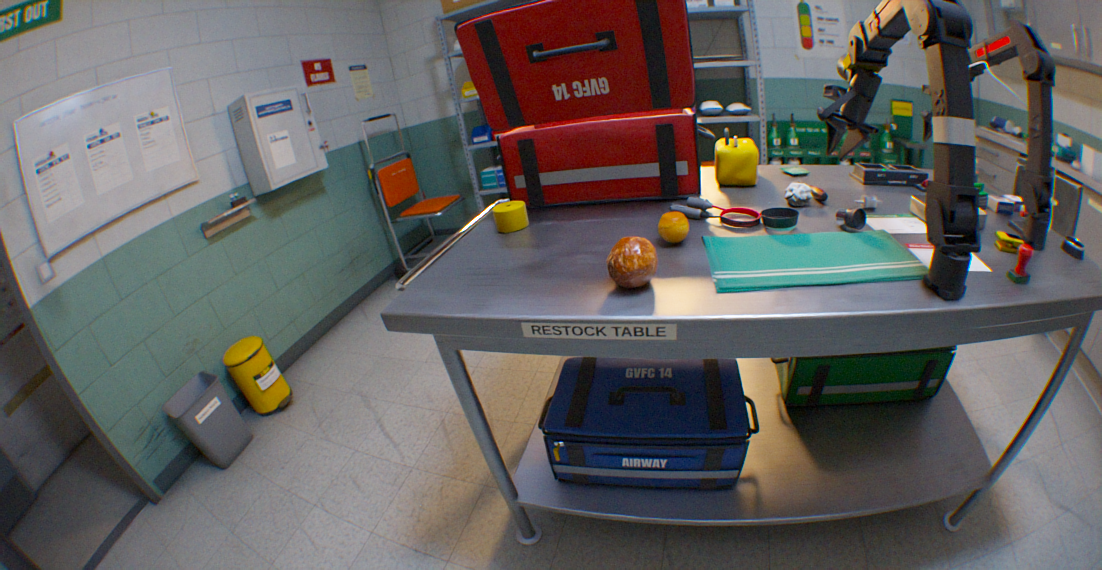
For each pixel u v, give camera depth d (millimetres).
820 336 392
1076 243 238
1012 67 963
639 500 817
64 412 1297
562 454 850
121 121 989
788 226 576
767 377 1066
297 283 2154
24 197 562
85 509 872
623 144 802
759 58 1833
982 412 766
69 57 622
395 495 1188
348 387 1802
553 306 519
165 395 1263
